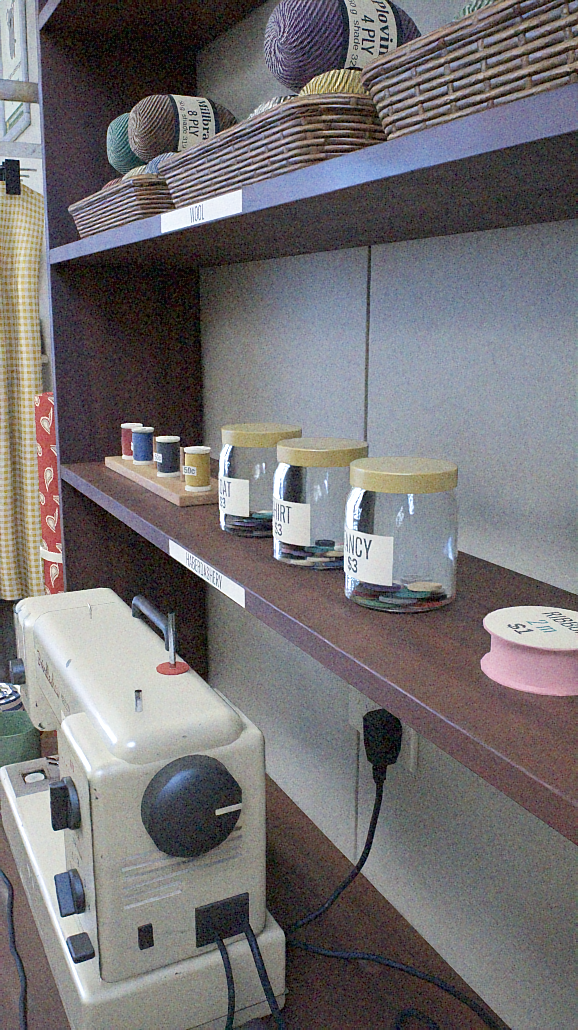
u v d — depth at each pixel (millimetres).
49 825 852
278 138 546
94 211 936
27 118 2023
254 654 1132
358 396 842
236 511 748
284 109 523
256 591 606
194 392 1195
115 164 950
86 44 1043
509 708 424
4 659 1771
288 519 653
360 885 899
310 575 644
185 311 1166
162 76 1091
